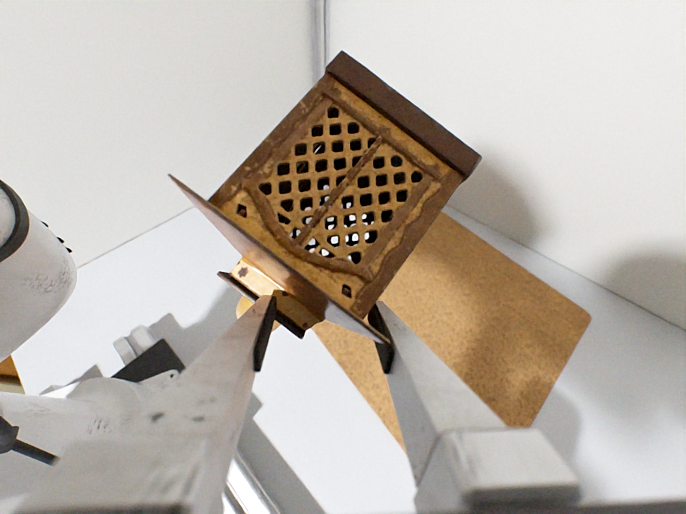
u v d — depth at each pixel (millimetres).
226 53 447
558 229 483
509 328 427
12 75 293
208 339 394
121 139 403
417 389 63
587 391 376
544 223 493
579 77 347
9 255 106
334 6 510
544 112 394
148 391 267
